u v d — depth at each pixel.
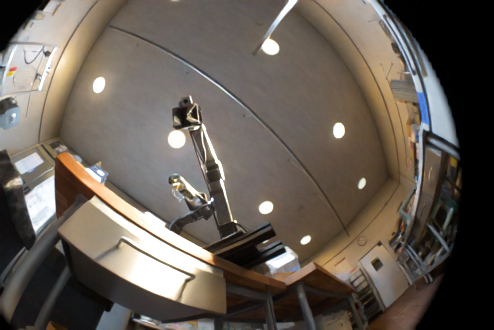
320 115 2.367
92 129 2.565
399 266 1.260
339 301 1.036
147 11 1.396
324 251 4.014
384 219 2.465
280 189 3.162
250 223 3.616
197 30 1.737
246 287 0.492
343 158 2.742
